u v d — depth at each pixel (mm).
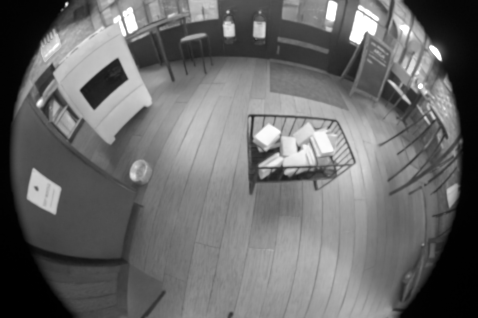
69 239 175
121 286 370
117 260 453
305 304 393
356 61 1000
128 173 820
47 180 128
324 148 475
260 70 1421
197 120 1029
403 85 646
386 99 1338
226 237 631
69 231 189
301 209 682
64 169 213
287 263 543
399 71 583
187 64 1631
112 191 469
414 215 447
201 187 768
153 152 899
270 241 610
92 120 679
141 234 619
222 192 751
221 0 939
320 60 1410
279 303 423
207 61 1625
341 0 514
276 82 1271
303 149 536
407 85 527
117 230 473
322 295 403
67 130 955
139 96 999
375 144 877
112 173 821
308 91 1204
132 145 944
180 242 613
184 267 543
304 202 699
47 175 130
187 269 539
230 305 434
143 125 1049
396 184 659
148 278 483
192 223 667
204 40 1484
